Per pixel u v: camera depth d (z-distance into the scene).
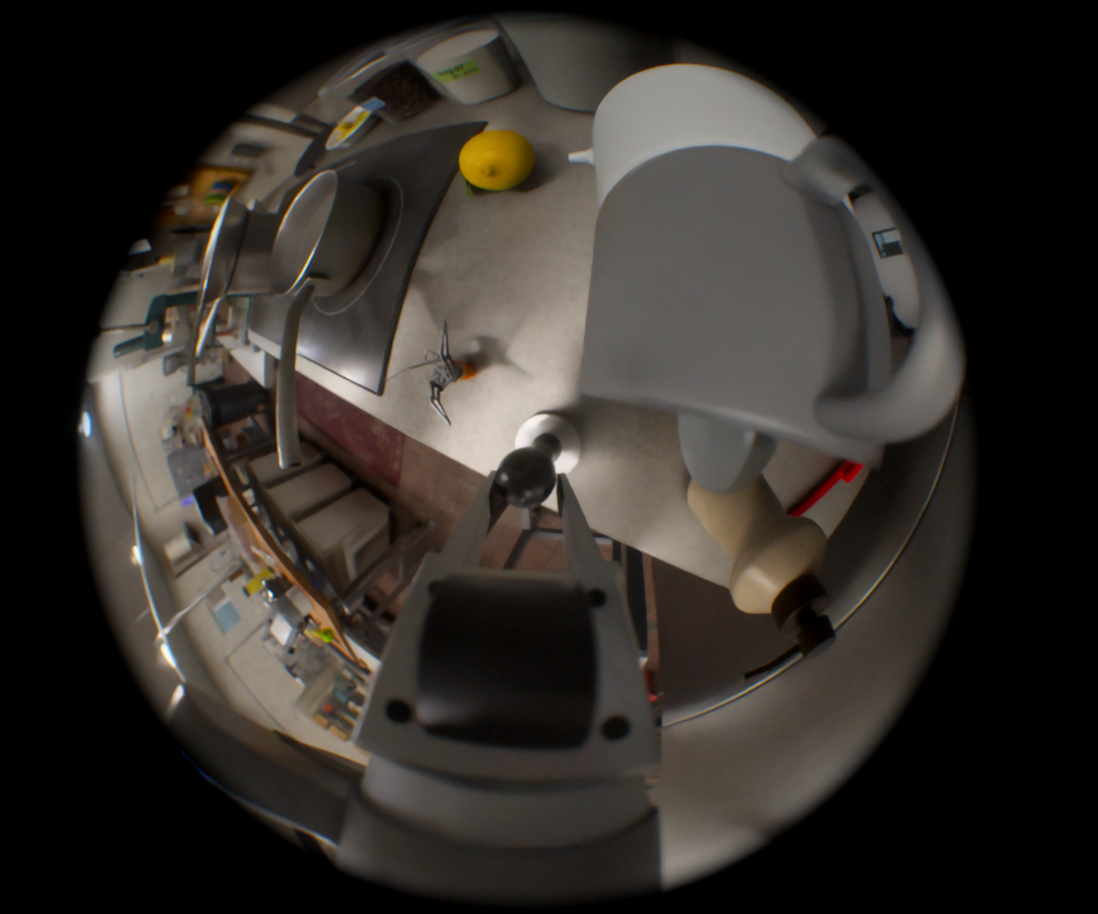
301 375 1.547
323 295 0.214
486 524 0.142
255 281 0.198
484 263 0.184
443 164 0.139
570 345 0.195
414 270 0.201
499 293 0.193
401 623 0.053
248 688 1.264
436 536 1.652
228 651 1.473
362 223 0.155
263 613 2.617
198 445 2.172
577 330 0.189
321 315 0.247
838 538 0.196
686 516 0.217
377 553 1.591
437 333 0.221
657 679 1.708
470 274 0.191
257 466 1.179
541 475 0.147
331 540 1.119
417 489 1.542
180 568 1.577
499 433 0.241
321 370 0.284
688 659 0.399
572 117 0.091
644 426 0.201
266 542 0.830
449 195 0.160
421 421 0.261
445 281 0.199
